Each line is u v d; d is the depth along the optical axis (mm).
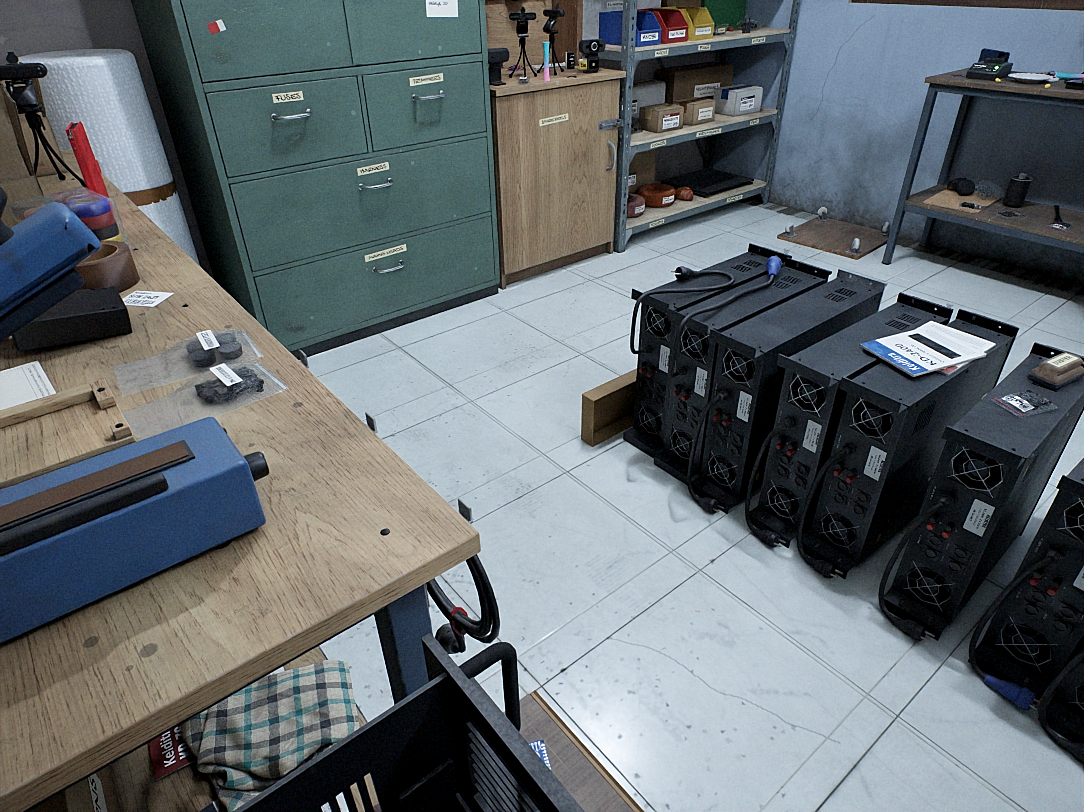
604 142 3097
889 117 3429
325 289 2526
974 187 3126
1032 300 2926
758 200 4166
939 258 3339
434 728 404
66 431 575
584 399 2044
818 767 1268
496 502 1899
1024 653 1387
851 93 3531
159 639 493
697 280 1962
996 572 1657
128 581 523
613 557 1718
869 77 3435
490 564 1705
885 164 3525
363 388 2415
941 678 1419
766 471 1758
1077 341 2616
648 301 1827
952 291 3016
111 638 494
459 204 2738
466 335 2741
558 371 2492
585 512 1859
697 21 3322
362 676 1445
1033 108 2959
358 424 716
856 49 3436
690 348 1798
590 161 3092
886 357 1541
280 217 2314
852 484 1583
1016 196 2967
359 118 2343
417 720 390
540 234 3085
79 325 861
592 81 2897
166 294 1004
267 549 566
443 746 419
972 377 1577
